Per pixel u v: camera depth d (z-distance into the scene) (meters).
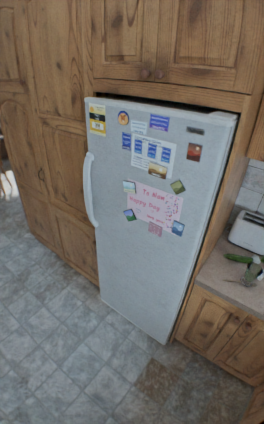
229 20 0.580
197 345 1.471
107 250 1.474
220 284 1.133
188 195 0.881
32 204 2.127
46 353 1.582
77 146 1.299
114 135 0.980
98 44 0.896
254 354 1.157
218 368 1.511
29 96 1.374
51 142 1.449
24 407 1.251
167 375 1.482
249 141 0.976
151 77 0.828
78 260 1.992
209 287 1.124
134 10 0.734
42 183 1.792
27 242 2.593
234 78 0.657
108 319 1.844
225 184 0.844
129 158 0.986
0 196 3.437
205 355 1.468
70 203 1.655
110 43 0.861
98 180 1.195
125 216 1.191
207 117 0.698
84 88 1.061
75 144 1.302
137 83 0.878
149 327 1.612
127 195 1.105
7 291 2.022
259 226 1.247
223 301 1.130
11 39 1.227
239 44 0.604
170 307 1.319
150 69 0.815
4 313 1.831
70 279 2.177
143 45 0.784
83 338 1.699
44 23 1.014
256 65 0.600
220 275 1.183
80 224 1.664
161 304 1.365
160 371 1.506
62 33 0.980
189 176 0.840
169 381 1.447
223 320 1.208
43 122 1.403
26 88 1.354
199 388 1.401
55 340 1.672
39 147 1.572
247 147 0.987
